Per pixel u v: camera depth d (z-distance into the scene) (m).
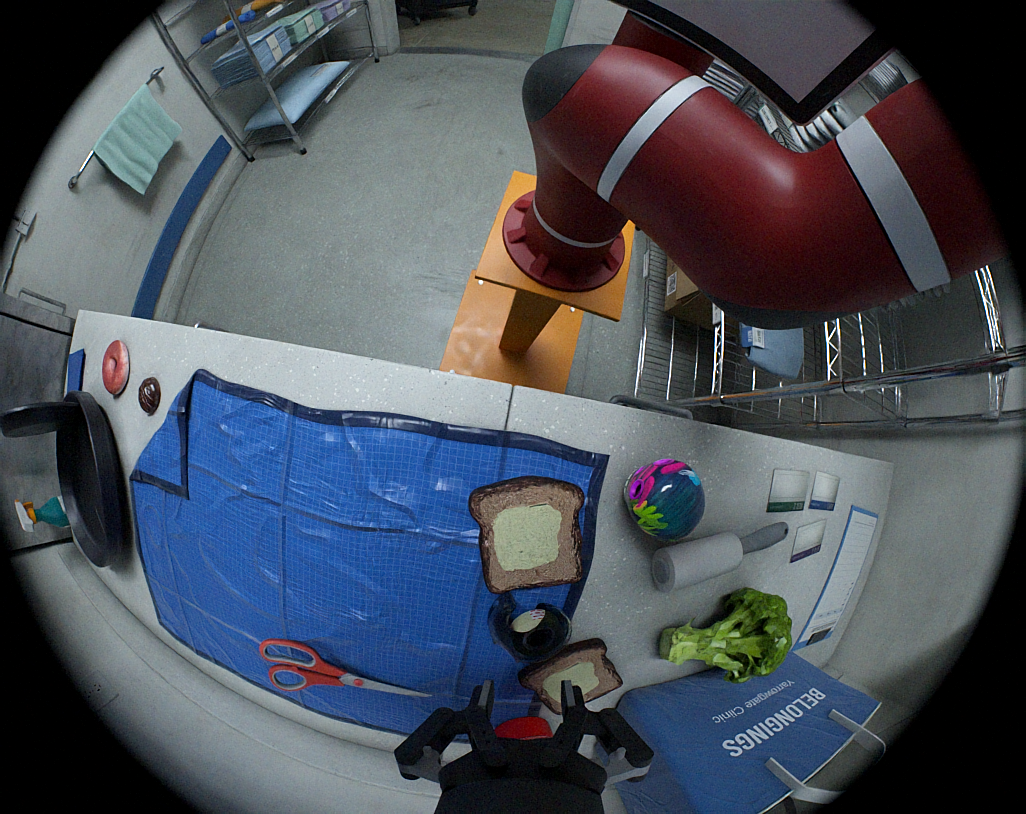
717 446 0.338
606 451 0.325
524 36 1.458
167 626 0.230
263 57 0.546
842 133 0.063
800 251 0.120
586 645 0.293
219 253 1.142
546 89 0.153
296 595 0.278
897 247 0.062
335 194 1.223
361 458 0.298
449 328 1.225
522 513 0.291
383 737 0.264
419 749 0.094
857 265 0.092
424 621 0.291
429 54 1.360
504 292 1.242
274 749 0.167
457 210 1.267
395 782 0.195
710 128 0.117
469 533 0.304
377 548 0.294
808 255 0.117
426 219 1.252
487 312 1.230
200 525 0.268
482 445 0.309
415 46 1.362
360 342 1.188
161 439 0.266
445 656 0.289
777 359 0.651
